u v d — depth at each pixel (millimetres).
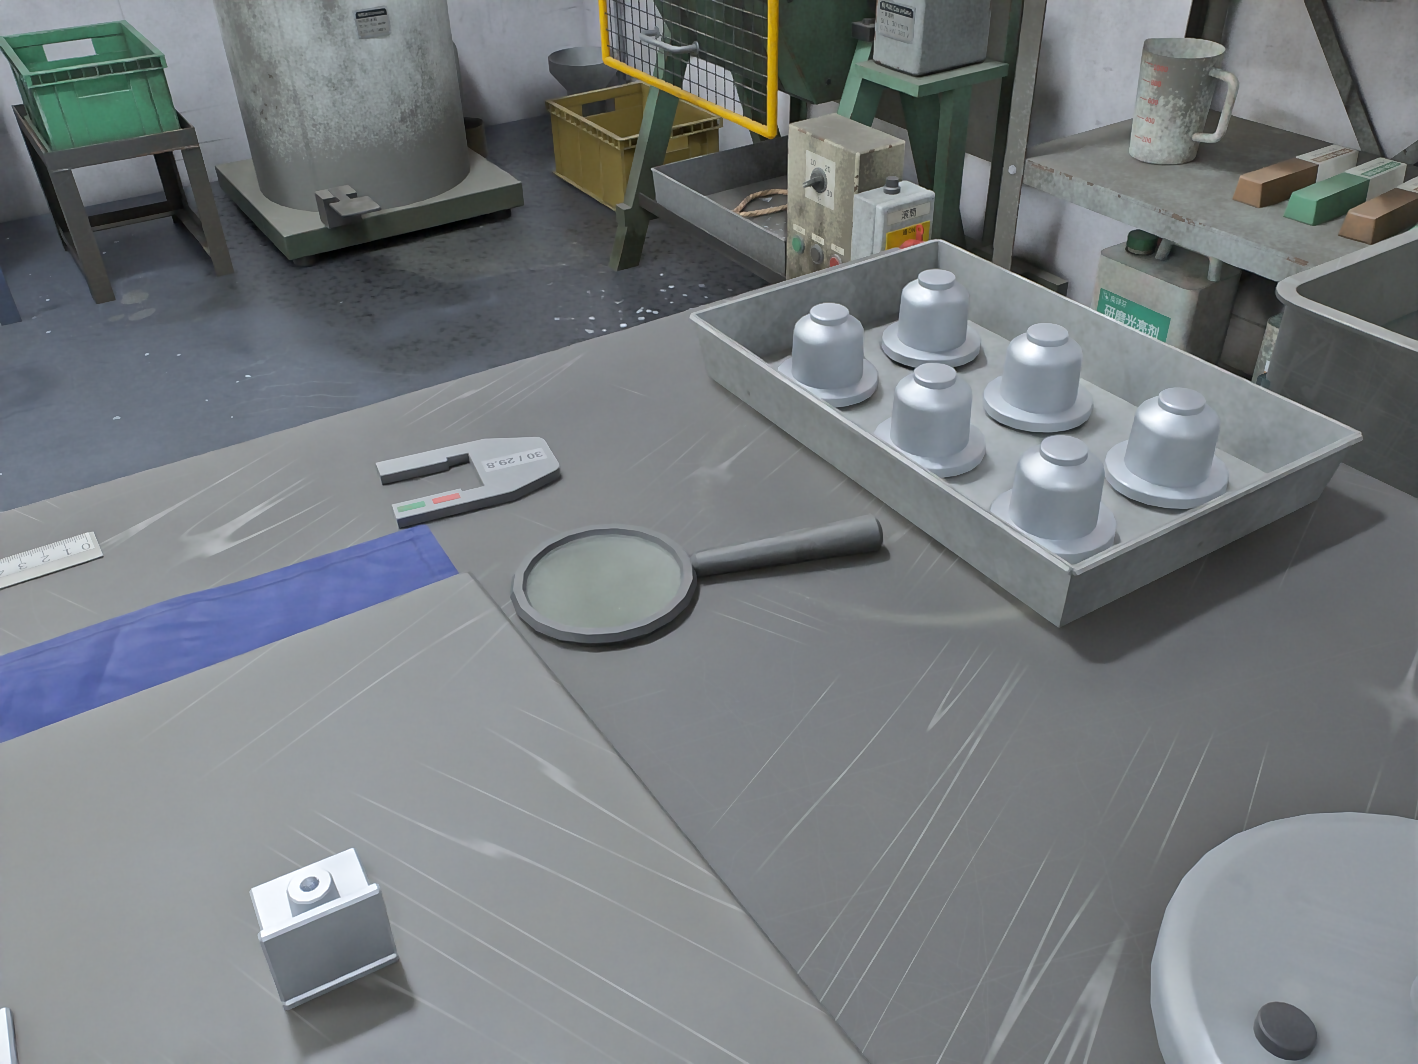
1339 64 1827
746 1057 305
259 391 2416
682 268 2846
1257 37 1935
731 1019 313
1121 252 1974
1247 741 490
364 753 392
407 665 426
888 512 624
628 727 504
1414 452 735
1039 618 554
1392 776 474
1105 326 708
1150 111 1784
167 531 627
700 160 2769
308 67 2742
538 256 2924
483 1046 309
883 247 1986
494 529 621
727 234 2544
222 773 387
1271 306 2068
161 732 403
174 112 2684
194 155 2716
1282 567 580
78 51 3076
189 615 564
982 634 546
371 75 2779
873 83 2200
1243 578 574
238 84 2867
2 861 362
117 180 3260
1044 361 664
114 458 2225
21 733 510
